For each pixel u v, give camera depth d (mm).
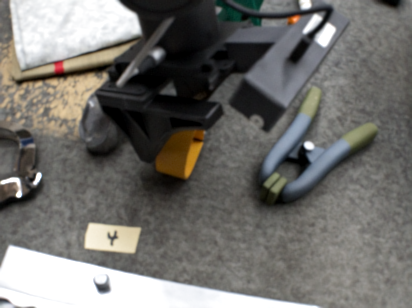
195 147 451
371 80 534
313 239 405
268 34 295
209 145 457
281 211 419
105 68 509
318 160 428
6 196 390
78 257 377
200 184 430
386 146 475
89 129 419
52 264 368
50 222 394
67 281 361
